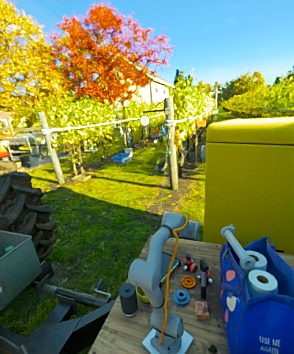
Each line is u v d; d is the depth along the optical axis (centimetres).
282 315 59.7
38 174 548.2
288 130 117.3
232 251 90.3
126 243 227.2
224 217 162.7
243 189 145.4
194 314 85.4
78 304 156.2
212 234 175.8
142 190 374.5
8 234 116.3
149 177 443.3
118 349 75.3
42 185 456.6
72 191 405.2
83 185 435.8
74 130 478.3
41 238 164.4
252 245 84.7
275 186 130.5
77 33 1640.9
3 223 144.7
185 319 83.7
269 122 126.3
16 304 162.7
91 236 244.7
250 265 72.5
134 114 785.7
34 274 112.6
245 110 1279.6
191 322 82.3
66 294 116.5
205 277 87.7
